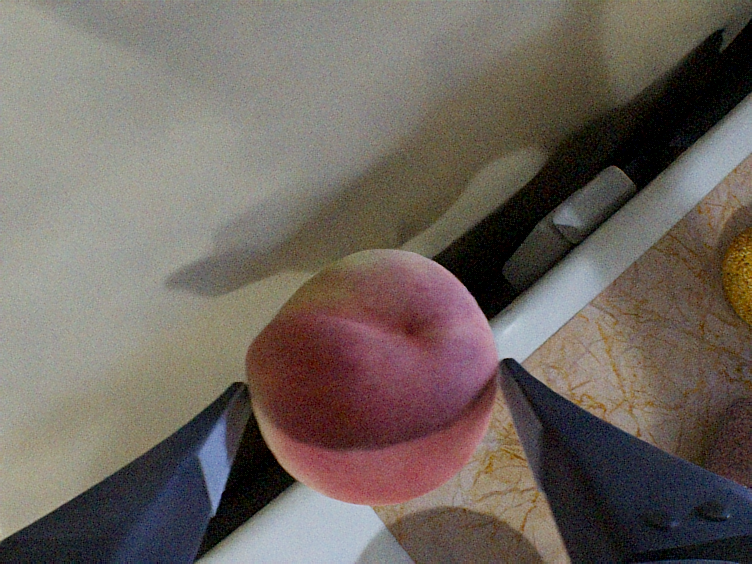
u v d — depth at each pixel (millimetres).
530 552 297
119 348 184
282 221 193
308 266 255
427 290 156
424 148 232
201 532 121
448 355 147
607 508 87
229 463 143
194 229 155
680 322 327
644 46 360
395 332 151
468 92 213
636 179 843
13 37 72
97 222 121
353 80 148
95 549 88
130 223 130
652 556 77
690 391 317
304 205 195
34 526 95
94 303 148
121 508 100
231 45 105
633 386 318
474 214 440
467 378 147
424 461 144
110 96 94
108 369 191
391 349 144
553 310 331
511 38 196
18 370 147
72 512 99
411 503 305
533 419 124
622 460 100
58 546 89
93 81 89
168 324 197
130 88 96
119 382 209
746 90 1320
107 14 80
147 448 328
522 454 310
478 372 151
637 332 326
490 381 156
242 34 104
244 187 155
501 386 163
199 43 99
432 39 158
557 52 245
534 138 362
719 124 371
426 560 297
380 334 148
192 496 118
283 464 155
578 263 340
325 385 139
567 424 117
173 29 92
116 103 96
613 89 411
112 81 92
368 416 137
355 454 139
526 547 298
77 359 168
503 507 303
